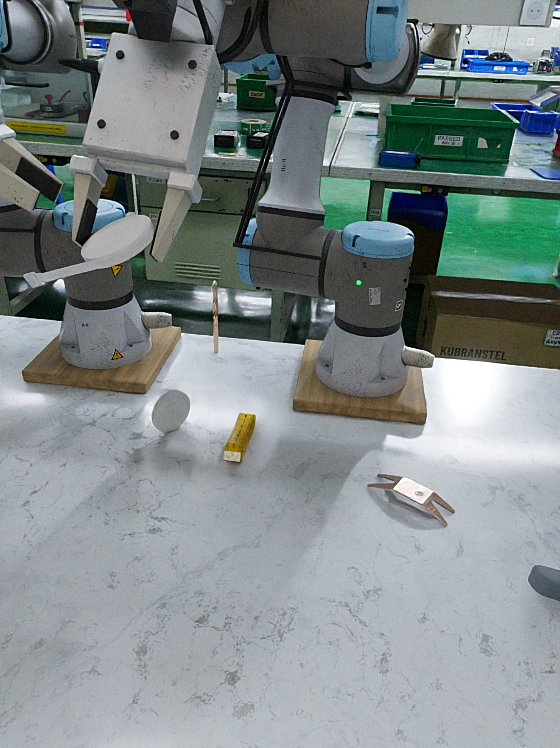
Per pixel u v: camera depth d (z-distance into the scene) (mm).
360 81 702
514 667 489
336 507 637
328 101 724
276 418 772
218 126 2275
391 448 728
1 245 758
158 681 466
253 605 528
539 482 686
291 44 521
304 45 518
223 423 758
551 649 505
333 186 4826
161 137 419
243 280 798
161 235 416
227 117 2478
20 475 661
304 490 657
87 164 427
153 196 1955
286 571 561
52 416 757
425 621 522
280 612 523
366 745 432
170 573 554
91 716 442
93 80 1861
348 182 4960
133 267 3160
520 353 2139
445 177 1740
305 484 666
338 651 494
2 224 748
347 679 474
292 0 499
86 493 640
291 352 924
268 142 717
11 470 667
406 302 2913
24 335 936
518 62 5161
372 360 773
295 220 743
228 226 1969
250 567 564
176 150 416
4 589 533
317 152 742
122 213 772
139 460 690
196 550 579
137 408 779
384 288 732
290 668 479
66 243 757
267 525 611
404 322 2721
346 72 699
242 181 1888
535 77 4929
